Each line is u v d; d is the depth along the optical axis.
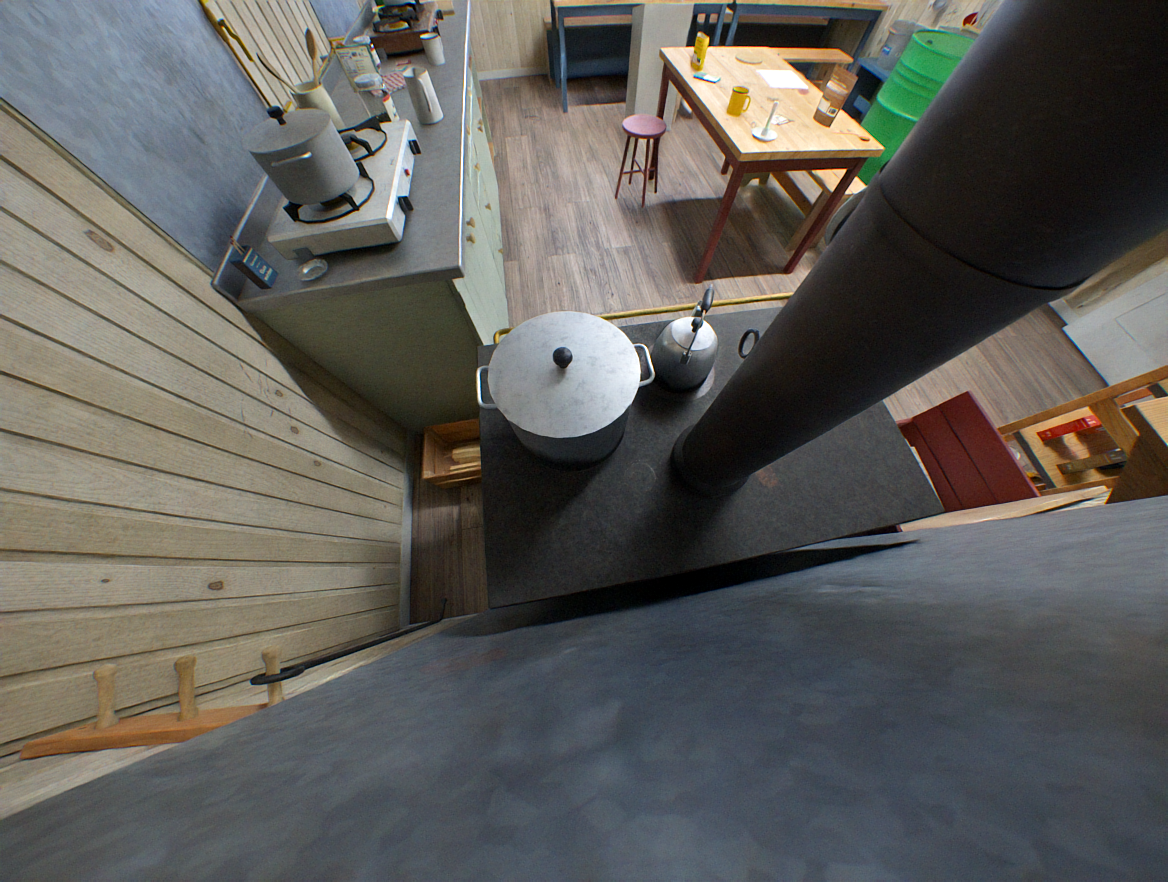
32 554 0.364
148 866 0.106
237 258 0.676
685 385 0.679
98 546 0.431
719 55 1.748
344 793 0.150
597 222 2.224
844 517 0.606
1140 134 0.096
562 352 0.461
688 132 2.775
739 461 0.457
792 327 0.273
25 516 0.361
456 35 1.454
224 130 0.722
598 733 0.177
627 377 0.488
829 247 0.235
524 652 0.399
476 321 1.002
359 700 0.301
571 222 2.223
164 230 0.576
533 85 3.181
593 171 2.492
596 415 0.462
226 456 0.666
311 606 0.813
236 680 0.597
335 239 0.735
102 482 0.448
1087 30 0.093
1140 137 0.096
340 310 0.820
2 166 0.373
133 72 0.527
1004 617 0.201
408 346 0.995
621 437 0.625
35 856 0.117
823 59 2.557
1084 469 0.921
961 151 0.136
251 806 0.143
